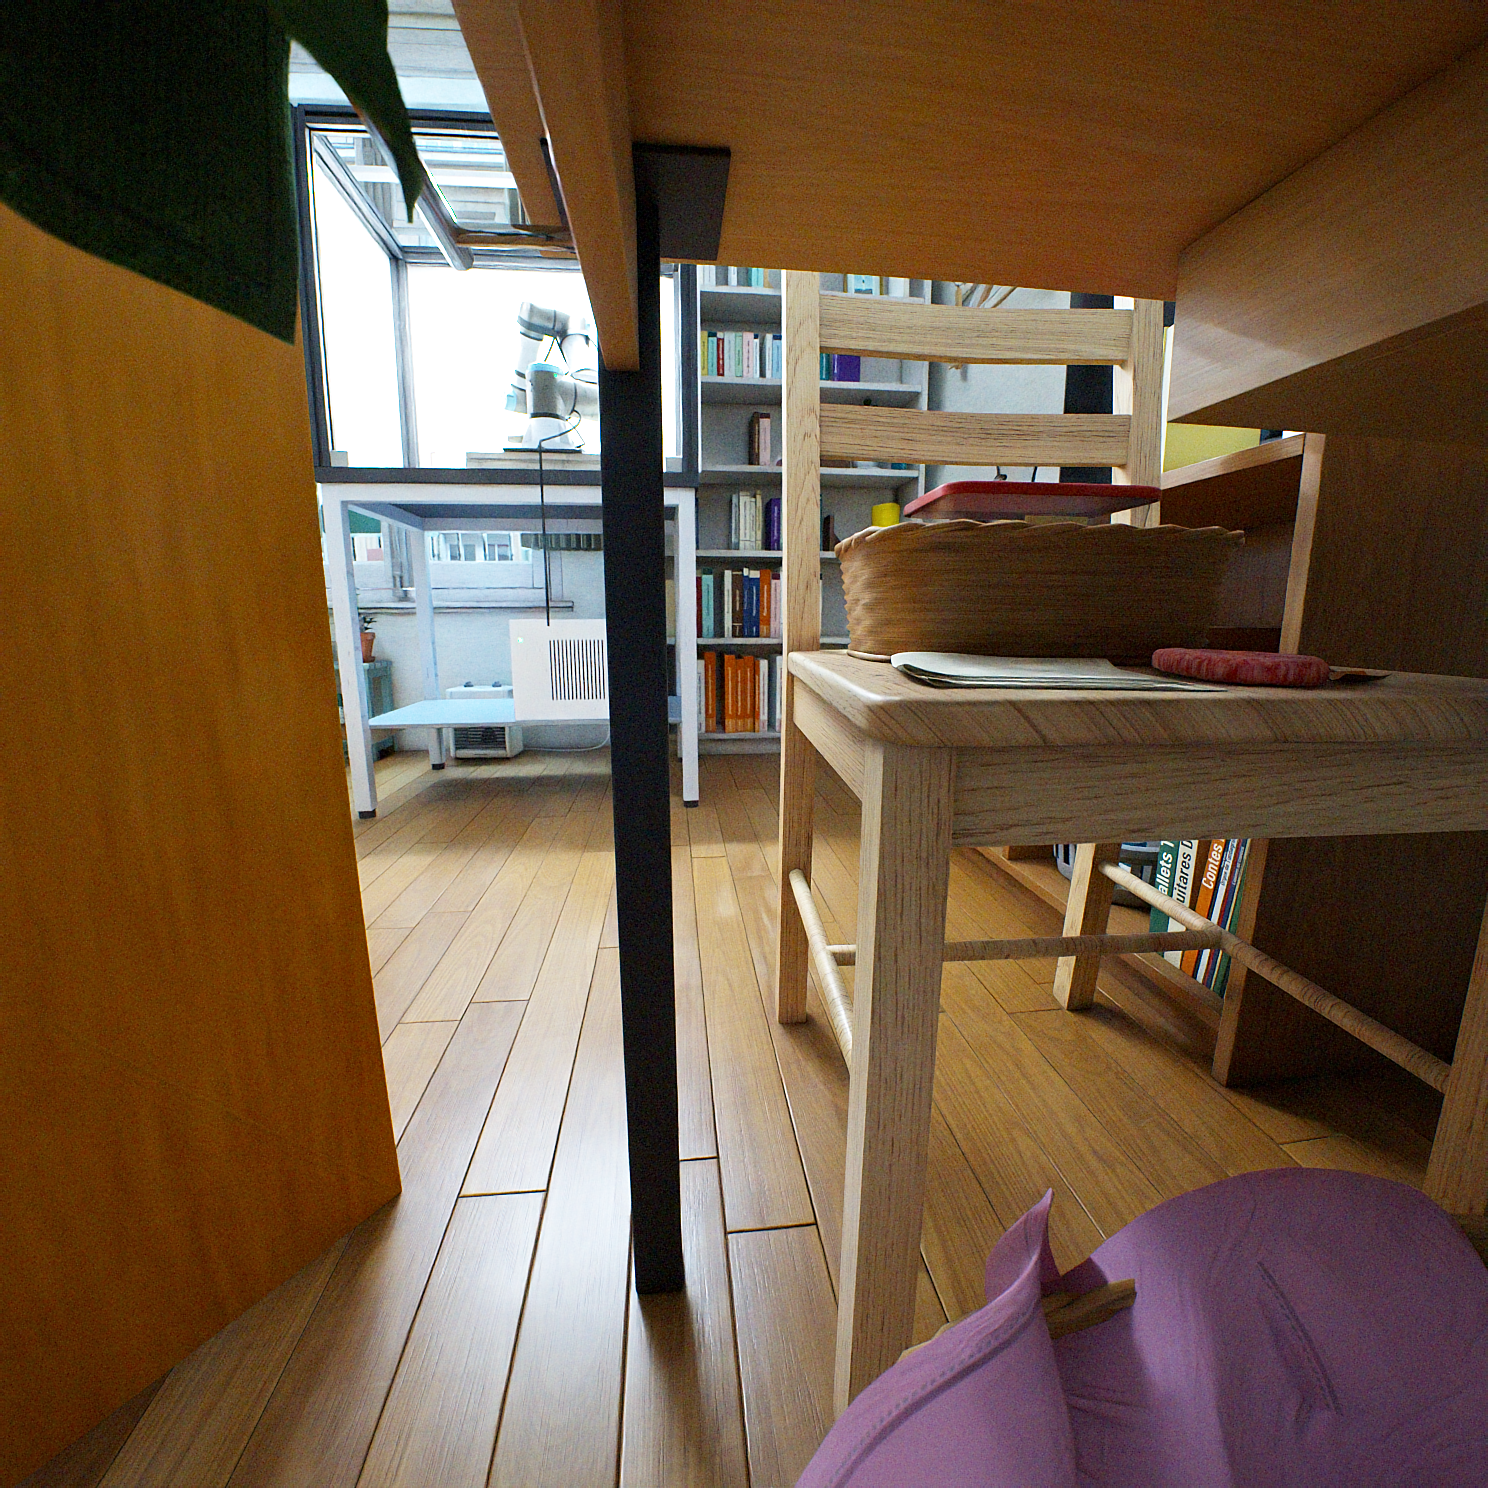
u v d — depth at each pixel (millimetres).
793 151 302
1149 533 439
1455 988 683
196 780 397
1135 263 395
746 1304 457
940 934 306
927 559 450
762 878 1237
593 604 2435
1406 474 564
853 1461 192
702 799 1778
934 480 2356
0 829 321
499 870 1274
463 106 2316
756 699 2329
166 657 378
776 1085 684
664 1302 458
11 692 320
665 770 393
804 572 663
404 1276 473
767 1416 388
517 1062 717
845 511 2451
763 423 2239
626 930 409
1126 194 328
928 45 241
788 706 684
